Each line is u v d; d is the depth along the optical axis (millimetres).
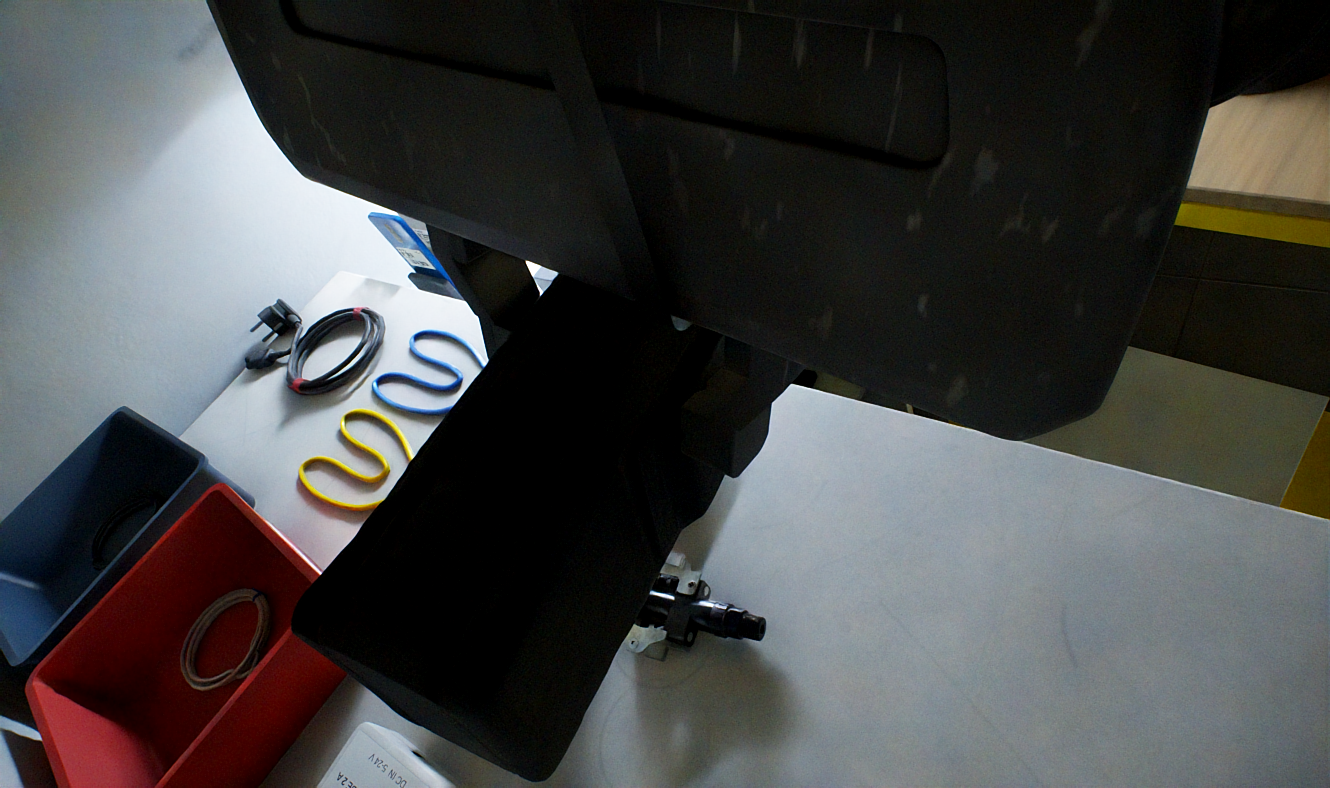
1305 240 535
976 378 101
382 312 822
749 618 410
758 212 108
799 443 492
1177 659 335
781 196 104
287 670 475
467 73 128
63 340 744
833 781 360
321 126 165
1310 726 304
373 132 154
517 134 129
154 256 788
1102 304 86
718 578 454
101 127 727
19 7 662
